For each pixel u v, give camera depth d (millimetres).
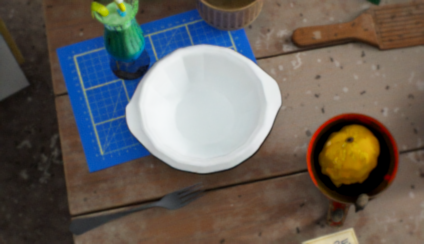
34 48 1897
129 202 861
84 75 919
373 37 925
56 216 1731
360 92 910
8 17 1933
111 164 875
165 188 866
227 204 858
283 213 854
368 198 783
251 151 836
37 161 1782
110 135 889
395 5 948
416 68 921
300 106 903
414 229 845
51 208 1738
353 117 795
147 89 864
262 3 912
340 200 784
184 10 956
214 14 875
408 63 924
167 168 876
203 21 946
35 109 1834
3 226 1723
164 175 872
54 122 1820
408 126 892
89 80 917
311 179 869
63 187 1757
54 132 1810
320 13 952
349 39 932
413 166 873
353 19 948
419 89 910
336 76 918
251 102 876
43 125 1817
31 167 1777
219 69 893
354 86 913
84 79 917
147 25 945
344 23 934
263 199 860
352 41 941
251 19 902
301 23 946
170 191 865
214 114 890
